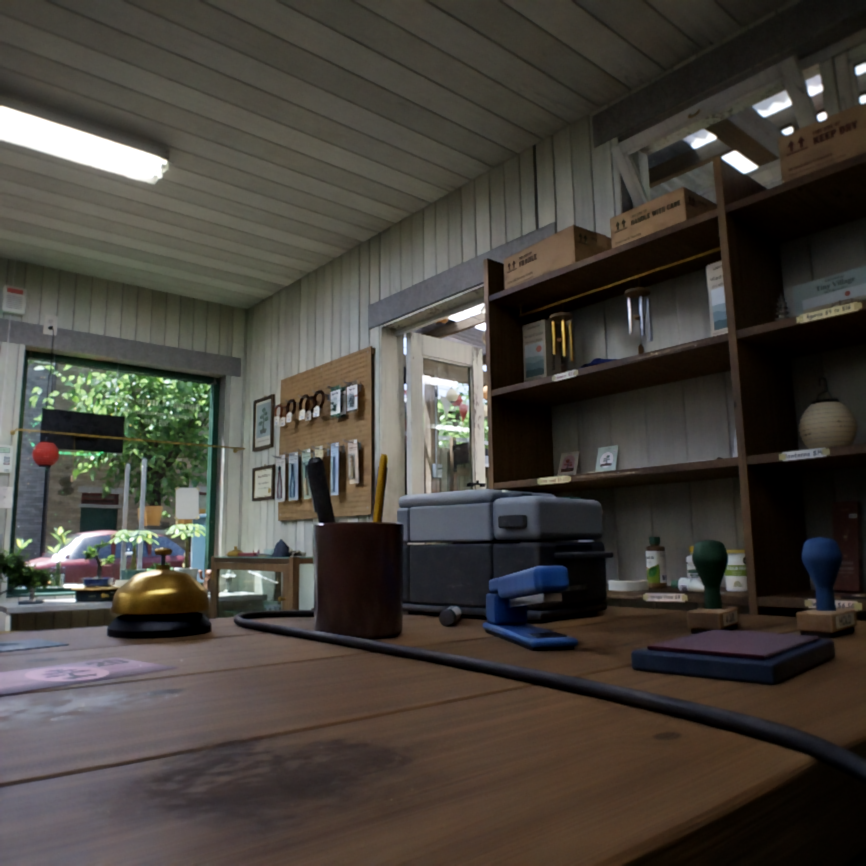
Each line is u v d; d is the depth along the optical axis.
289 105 2.608
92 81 2.443
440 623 0.668
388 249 3.631
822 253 1.946
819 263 1.950
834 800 0.237
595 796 0.202
